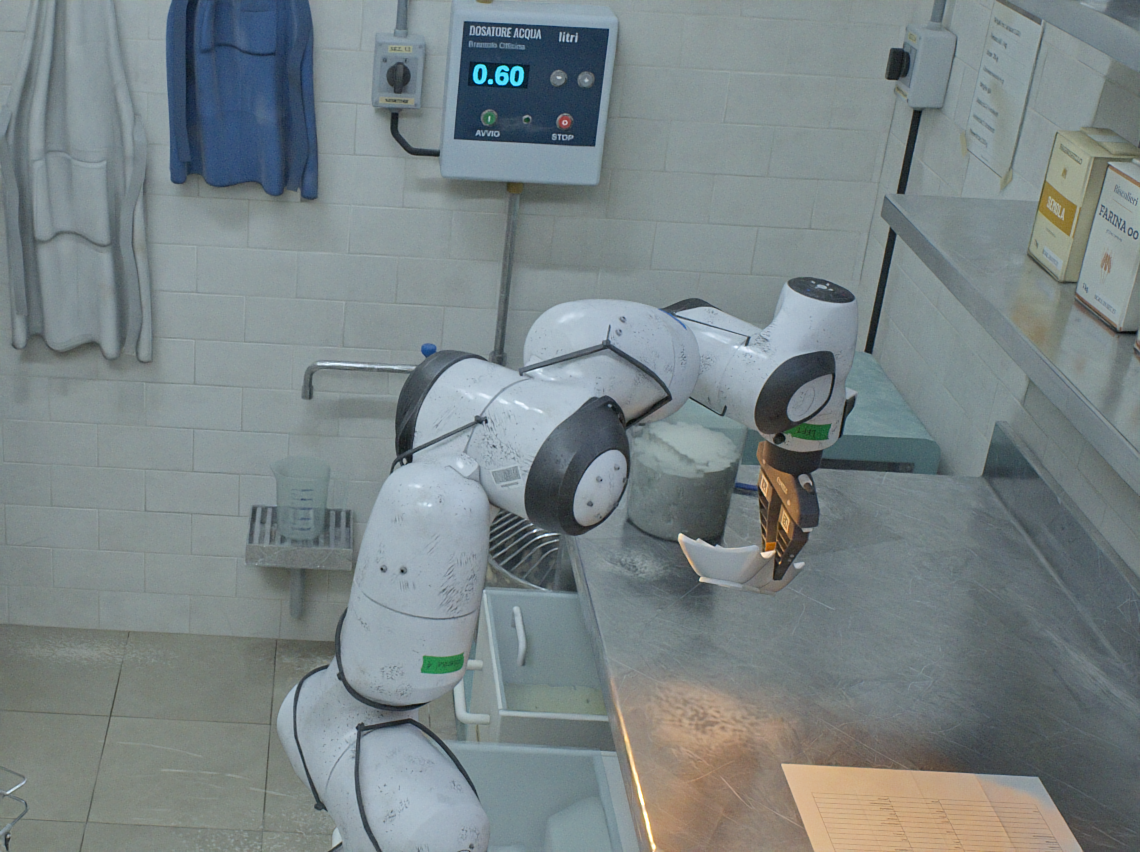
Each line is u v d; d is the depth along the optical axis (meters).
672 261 3.252
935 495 2.510
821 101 3.114
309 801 3.132
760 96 3.112
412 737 1.425
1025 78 2.532
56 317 3.251
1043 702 2.017
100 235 3.176
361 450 3.438
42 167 3.115
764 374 1.611
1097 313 1.907
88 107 3.078
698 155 3.162
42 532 3.534
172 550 3.546
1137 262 1.818
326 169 3.188
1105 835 1.790
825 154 3.157
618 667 2.041
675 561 2.287
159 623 3.624
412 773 1.376
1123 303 1.842
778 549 1.824
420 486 1.327
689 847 1.738
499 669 2.375
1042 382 1.775
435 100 3.127
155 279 3.289
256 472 3.464
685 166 3.172
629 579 2.237
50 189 3.157
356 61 3.099
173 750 3.254
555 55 2.960
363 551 1.363
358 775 1.389
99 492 3.491
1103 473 2.222
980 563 2.325
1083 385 1.710
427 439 1.386
